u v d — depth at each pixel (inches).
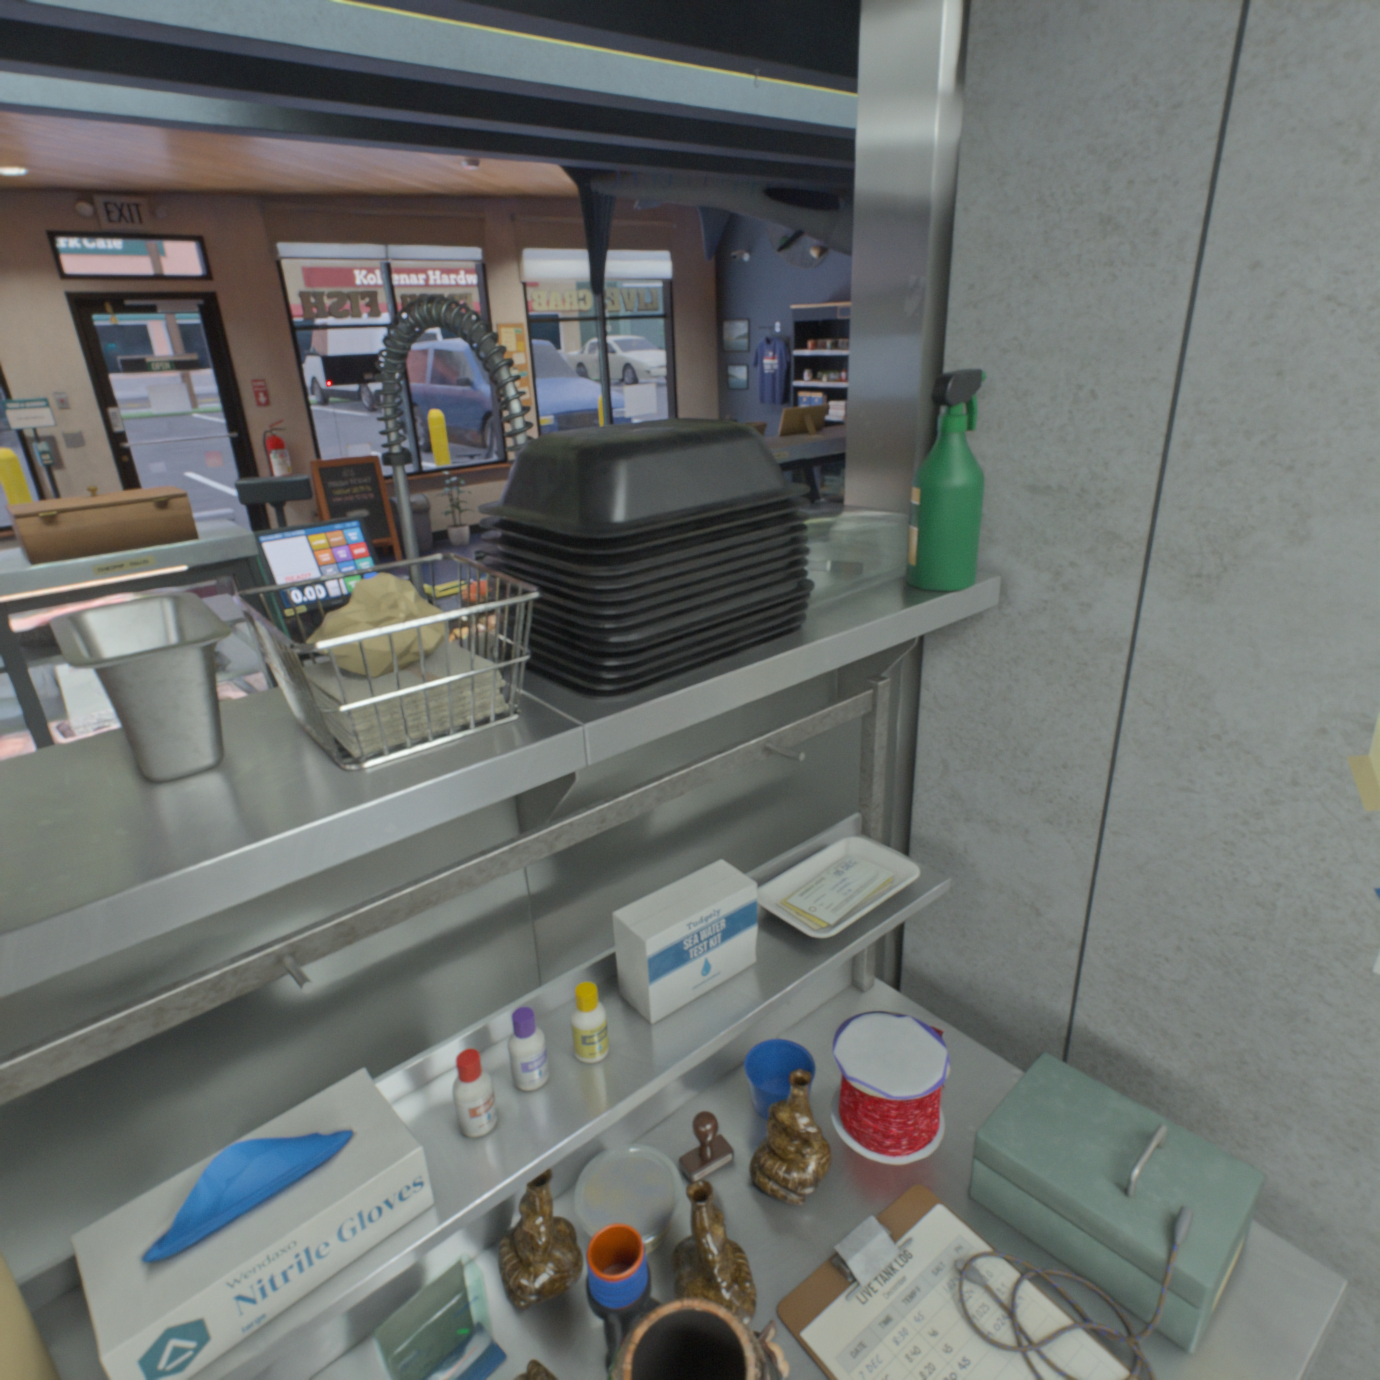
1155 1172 36.36
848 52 79.92
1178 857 43.48
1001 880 52.19
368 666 26.48
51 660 95.84
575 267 333.06
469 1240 37.54
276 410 281.30
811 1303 35.65
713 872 38.01
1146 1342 34.12
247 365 272.77
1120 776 44.60
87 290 243.57
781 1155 39.60
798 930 40.67
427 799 27.25
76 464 252.31
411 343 46.13
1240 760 39.99
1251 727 39.24
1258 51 32.74
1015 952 52.91
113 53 71.83
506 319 321.94
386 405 48.28
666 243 356.01
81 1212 29.88
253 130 92.76
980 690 49.57
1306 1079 41.83
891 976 62.01
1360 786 36.66
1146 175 36.48
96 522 93.85
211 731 27.84
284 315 275.57
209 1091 31.59
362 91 83.70
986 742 50.25
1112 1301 35.32
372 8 68.76
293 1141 27.27
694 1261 35.21
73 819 25.81
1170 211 36.18
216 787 27.28
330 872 32.25
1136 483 40.07
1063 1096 39.92
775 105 95.30
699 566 33.75
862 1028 43.74
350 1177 26.86
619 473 30.98
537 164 239.89
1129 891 46.02
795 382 339.42
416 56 71.63
